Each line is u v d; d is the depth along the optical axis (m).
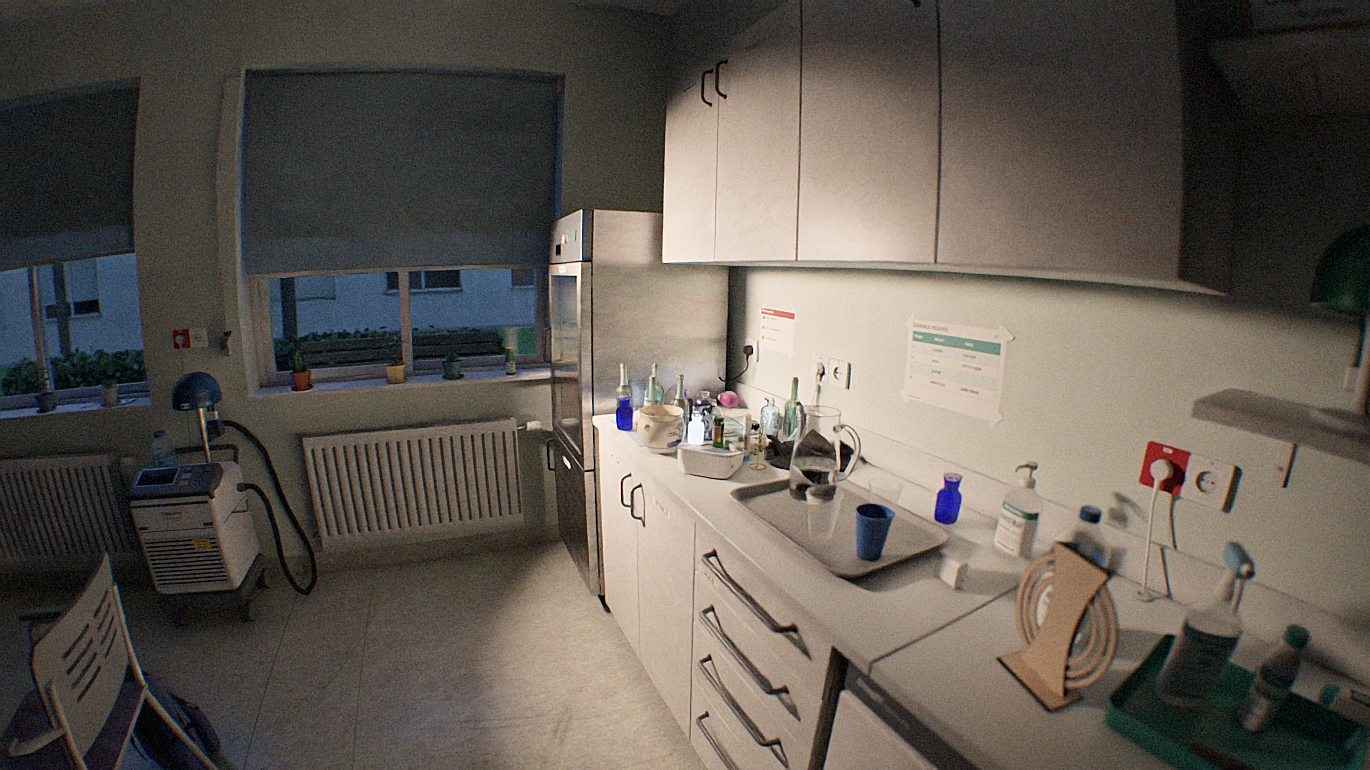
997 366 1.097
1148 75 0.474
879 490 1.281
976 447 1.163
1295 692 0.443
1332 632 0.460
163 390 1.733
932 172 0.818
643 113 2.481
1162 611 0.701
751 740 1.039
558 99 2.419
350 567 2.275
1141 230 0.527
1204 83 0.482
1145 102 0.487
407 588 2.181
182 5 1.390
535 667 1.780
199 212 1.677
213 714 1.233
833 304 1.592
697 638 1.258
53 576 1.504
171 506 1.483
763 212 1.286
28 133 1.183
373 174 2.044
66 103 1.256
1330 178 0.459
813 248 1.128
